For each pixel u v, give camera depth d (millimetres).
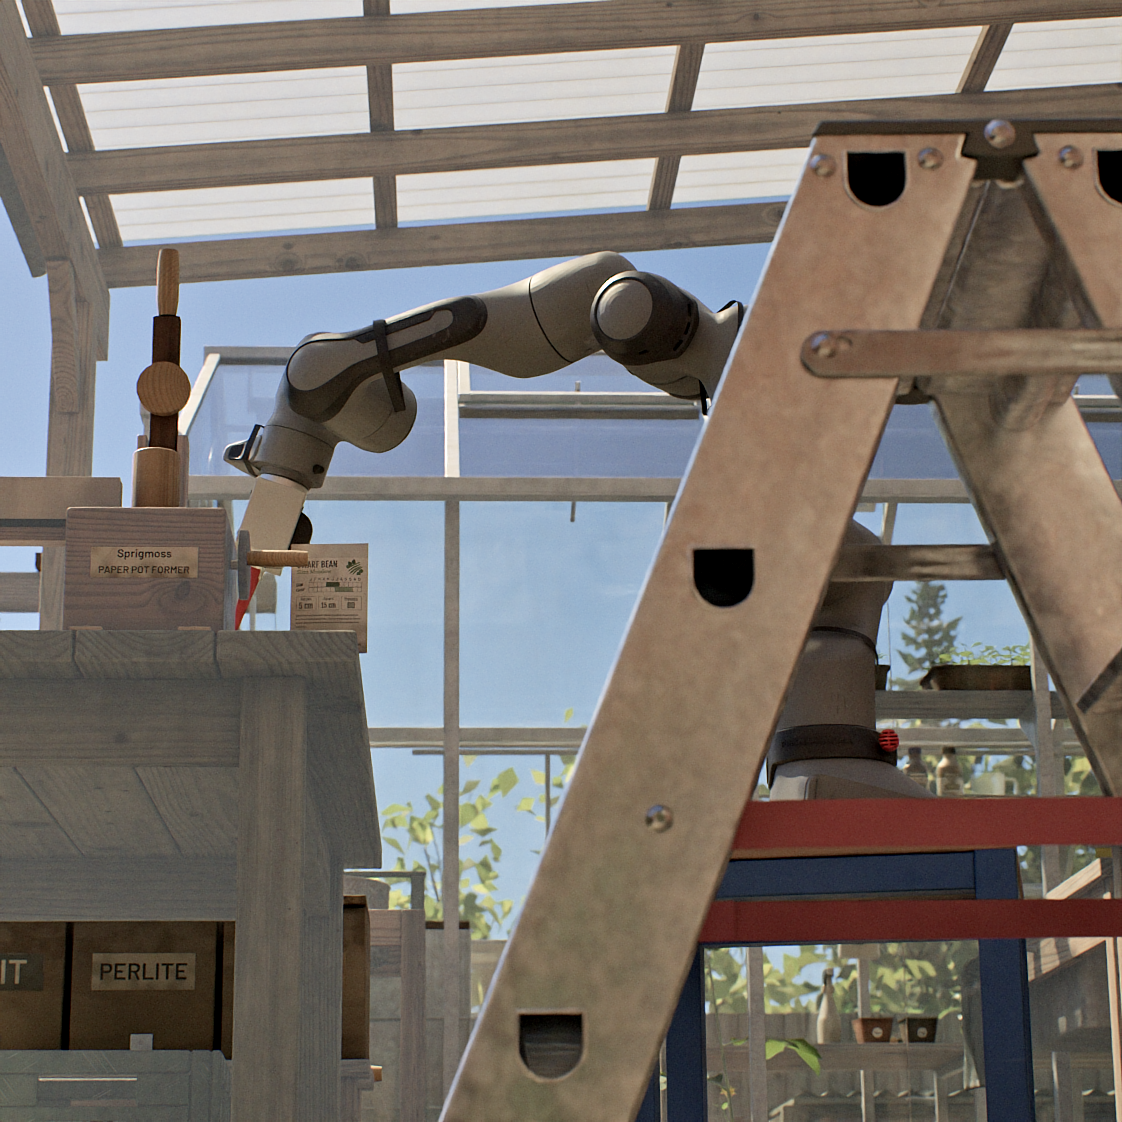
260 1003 2510
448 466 5589
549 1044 1529
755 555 1432
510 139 4998
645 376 3037
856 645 2850
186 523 2590
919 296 1472
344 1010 3752
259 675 2593
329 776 3086
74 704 2591
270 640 2541
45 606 4906
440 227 5444
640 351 2978
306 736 2630
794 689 2828
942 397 1869
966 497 5476
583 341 3096
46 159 4539
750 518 1439
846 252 1479
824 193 1488
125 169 4949
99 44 4508
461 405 6237
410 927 4595
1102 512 1847
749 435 1451
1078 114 5063
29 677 2593
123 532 2585
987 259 1627
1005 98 5065
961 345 1460
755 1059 5204
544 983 1374
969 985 5020
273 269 5405
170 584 2573
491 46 4538
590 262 3086
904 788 2779
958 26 4621
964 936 1767
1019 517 1846
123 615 2563
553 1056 1600
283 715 2582
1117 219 1483
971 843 1425
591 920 1383
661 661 1419
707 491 1443
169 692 2599
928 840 1426
